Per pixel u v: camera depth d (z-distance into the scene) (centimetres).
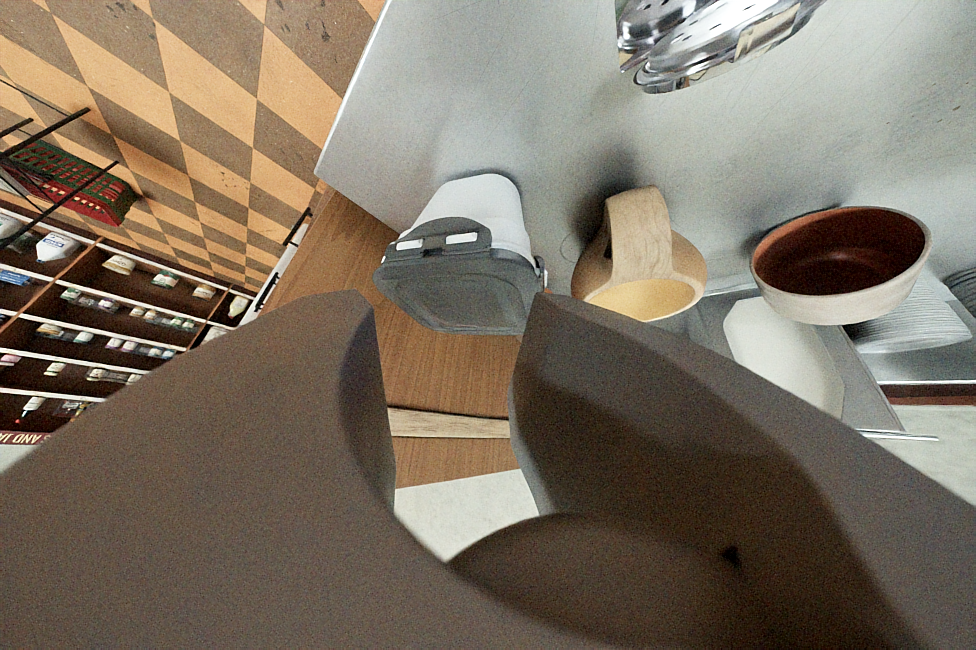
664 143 14.1
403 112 14.4
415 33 11.0
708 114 12.4
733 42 6.8
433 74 12.5
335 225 23.7
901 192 14.2
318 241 22.1
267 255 196.8
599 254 17.9
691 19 8.7
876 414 16.6
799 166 13.9
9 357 155.0
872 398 17.0
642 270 15.0
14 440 149.0
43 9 64.6
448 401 30.6
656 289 22.0
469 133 15.2
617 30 10.1
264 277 240.1
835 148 12.7
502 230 12.4
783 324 23.0
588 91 12.3
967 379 20.6
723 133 13.1
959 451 20.2
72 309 198.2
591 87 12.2
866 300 14.0
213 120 94.3
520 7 9.9
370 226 26.9
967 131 10.9
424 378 28.5
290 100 85.1
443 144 16.1
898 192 14.2
